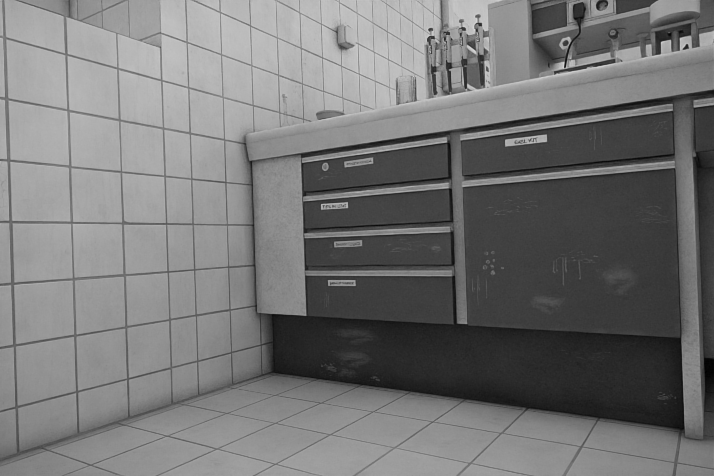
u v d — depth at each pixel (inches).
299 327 78.52
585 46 82.06
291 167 74.75
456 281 62.48
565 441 50.43
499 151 58.56
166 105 67.26
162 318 65.82
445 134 62.49
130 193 62.70
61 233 55.91
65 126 56.62
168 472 46.54
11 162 52.14
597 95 52.51
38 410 53.51
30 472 47.56
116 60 61.74
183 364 68.26
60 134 56.15
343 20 100.85
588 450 48.19
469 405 62.34
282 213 75.78
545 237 56.04
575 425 54.58
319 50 94.29
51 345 54.73
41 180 54.41
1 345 50.92
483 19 165.85
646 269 51.02
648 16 71.13
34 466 48.87
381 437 53.10
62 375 55.56
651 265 50.79
